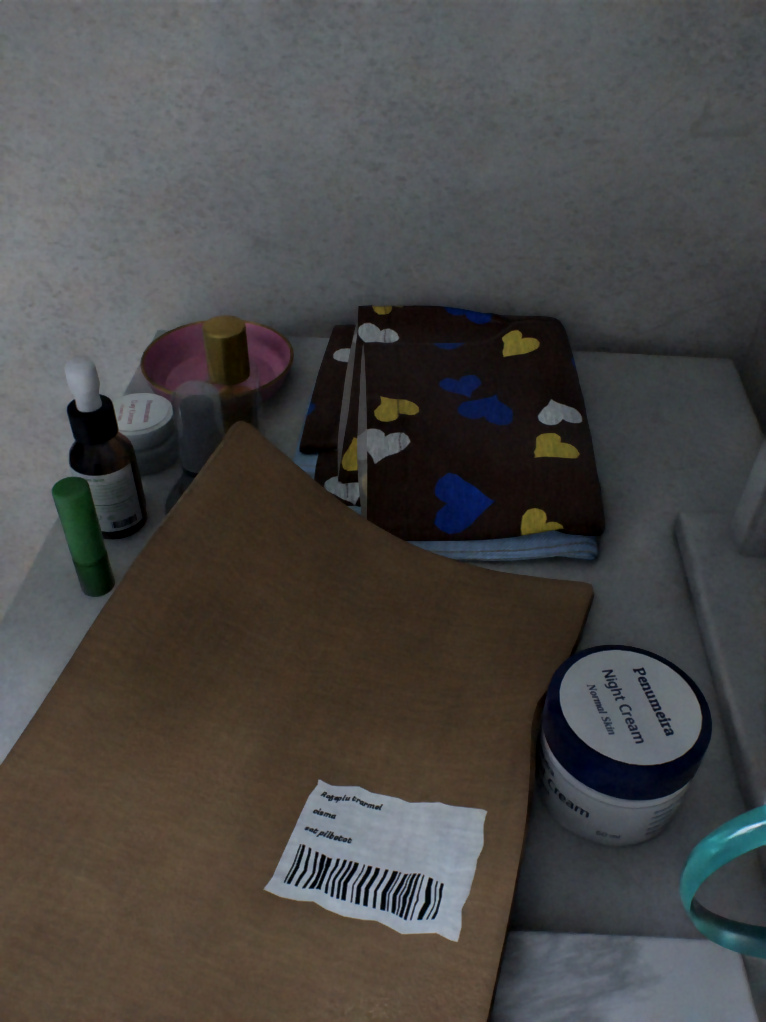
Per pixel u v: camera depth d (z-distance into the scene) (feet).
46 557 1.533
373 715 1.274
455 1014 0.942
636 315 2.118
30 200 2.043
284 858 1.112
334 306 2.164
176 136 1.920
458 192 1.954
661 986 0.968
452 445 1.639
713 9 1.684
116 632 1.304
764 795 1.153
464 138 1.877
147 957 1.018
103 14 1.771
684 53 1.737
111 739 1.227
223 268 2.120
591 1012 0.947
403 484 1.595
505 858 1.054
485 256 2.048
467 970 0.972
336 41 1.771
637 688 1.118
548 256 2.037
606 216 1.964
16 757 1.199
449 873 1.062
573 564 1.538
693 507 1.657
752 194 1.908
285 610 1.394
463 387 1.788
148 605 1.323
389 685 1.316
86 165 1.978
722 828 0.607
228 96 1.857
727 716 1.270
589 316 2.129
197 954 1.022
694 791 1.208
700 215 1.947
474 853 1.071
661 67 1.757
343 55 1.787
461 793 1.139
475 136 1.872
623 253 2.018
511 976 0.974
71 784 1.181
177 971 1.007
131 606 1.315
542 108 1.825
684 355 2.179
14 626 1.414
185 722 1.257
